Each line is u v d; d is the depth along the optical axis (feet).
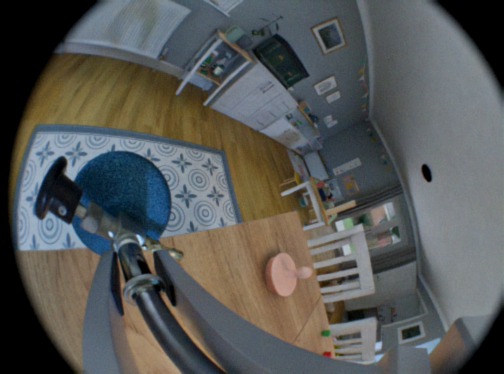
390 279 7.685
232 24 2.436
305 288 1.110
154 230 0.278
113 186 0.167
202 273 0.528
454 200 2.741
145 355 0.175
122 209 0.178
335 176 12.661
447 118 1.831
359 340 1.350
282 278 0.796
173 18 1.327
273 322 0.693
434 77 1.378
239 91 4.426
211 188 3.756
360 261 2.128
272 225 1.058
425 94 2.354
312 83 6.091
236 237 0.755
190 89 4.158
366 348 1.237
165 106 3.120
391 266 9.383
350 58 4.350
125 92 2.003
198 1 1.179
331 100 7.612
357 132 11.183
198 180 3.490
